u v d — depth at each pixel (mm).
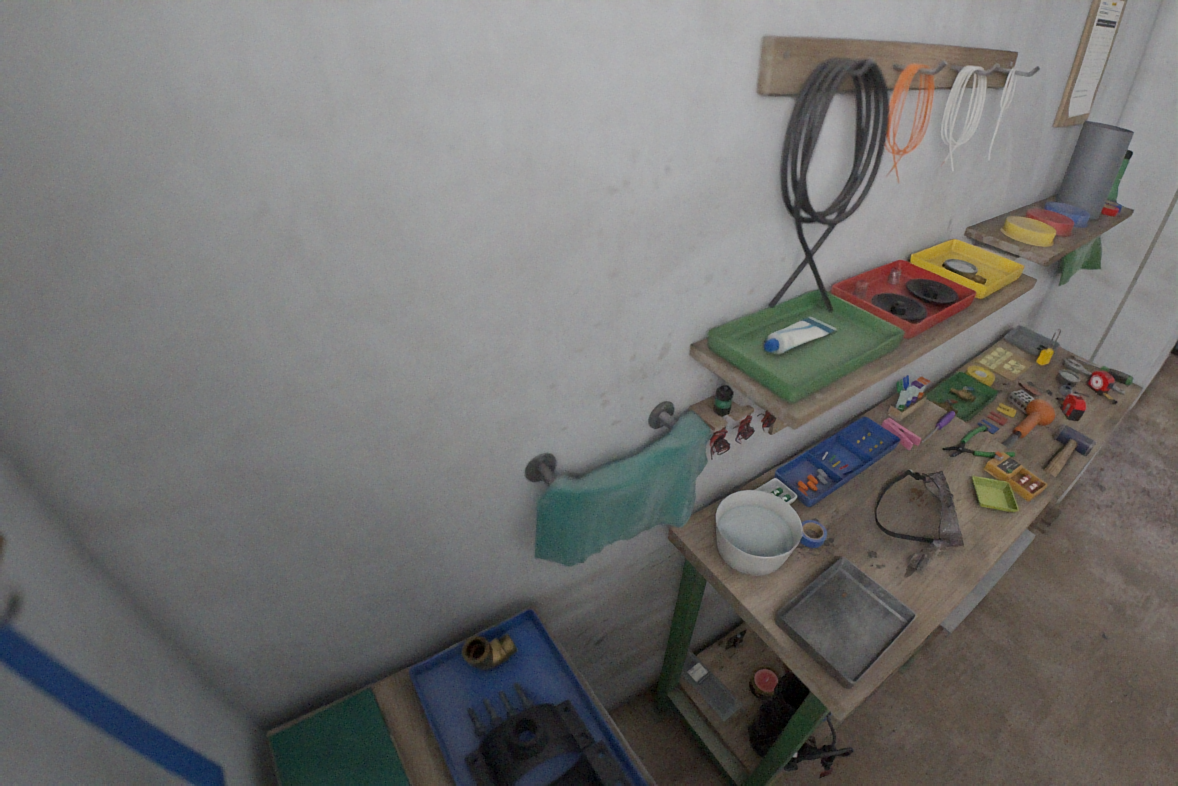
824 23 643
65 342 395
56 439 424
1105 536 1887
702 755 1405
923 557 906
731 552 928
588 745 710
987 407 1418
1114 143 1136
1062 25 981
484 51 462
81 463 446
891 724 1425
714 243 742
